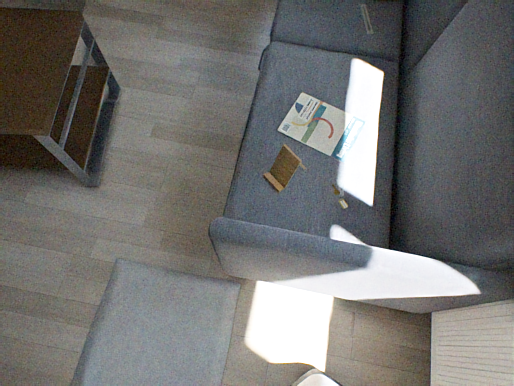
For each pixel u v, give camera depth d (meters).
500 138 0.756
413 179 1.082
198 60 1.828
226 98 1.741
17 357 1.270
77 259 1.412
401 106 1.321
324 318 1.357
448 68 1.048
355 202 1.066
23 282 1.371
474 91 0.890
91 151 1.602
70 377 1.251
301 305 1.373
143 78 1.771
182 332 1.316
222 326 1.329
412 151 1.138
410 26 1.429
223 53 1.852
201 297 1.367
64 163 1.333
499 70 0.814
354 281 0.992
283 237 0.844
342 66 1.276
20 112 1.140
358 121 1.176
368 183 1.094
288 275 1.100
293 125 1.161
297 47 1.306
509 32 0.816
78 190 1.527
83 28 1.392
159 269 1.404
